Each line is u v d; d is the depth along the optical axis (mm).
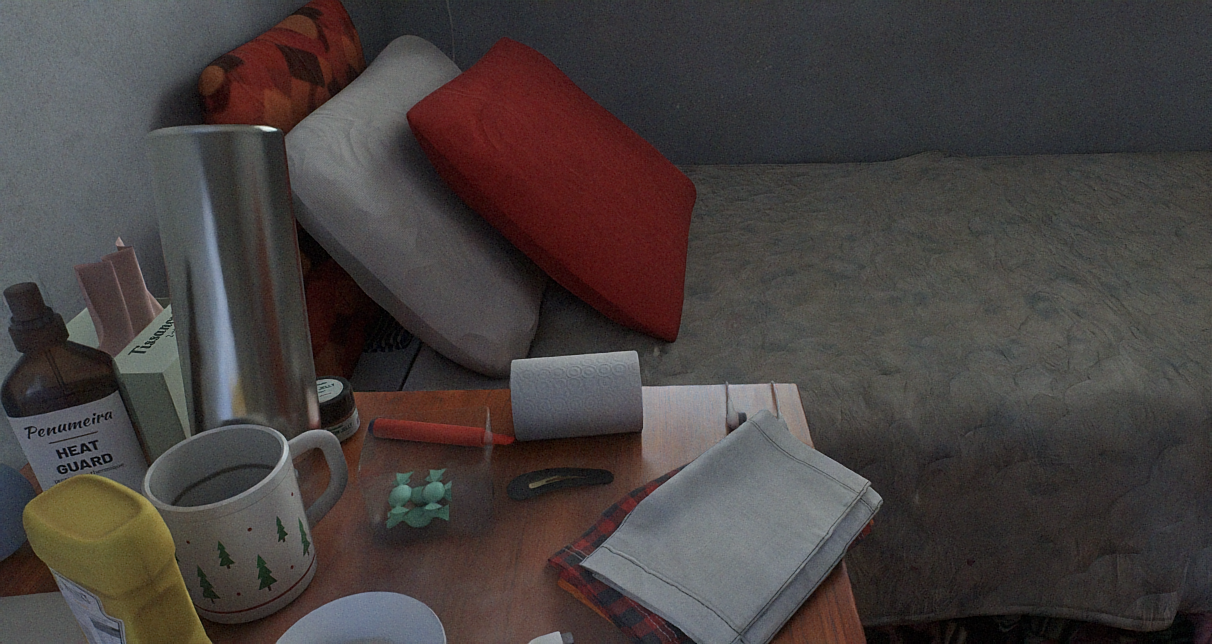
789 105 1972
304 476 651
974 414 1106
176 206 537
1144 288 1366
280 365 567
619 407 654
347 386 683
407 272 1112
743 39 1901
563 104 1405
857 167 1897
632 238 1278
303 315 589
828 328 1288
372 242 1087
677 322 1264
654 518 564
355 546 584
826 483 596
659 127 2001
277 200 564
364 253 1088
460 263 1172
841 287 1402
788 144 2018
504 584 550
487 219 1203
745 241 1572
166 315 671
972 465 1100
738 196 1766
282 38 1221
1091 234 1552
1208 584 1149
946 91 1953
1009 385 1140
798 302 1361
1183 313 1295
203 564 499
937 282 1406
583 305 1381
